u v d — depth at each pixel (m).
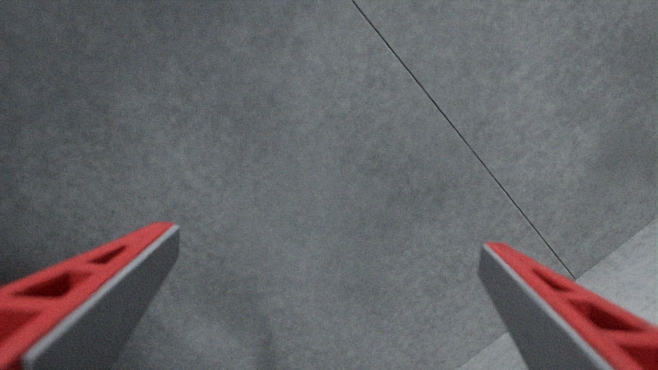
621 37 0.232
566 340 0.075
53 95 0.210
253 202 0.237
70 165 0.220
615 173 0.256
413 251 0.257
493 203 0.253
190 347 0.260
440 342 0.279
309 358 0.272
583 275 0.274
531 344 0.087
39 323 0.065
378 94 0.227
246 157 0.229
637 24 0.231
